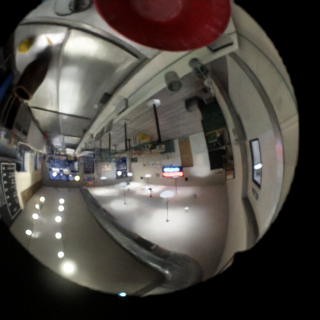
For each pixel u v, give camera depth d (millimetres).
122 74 384
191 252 499
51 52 160
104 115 713
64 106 524
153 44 150
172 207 2797
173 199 3547
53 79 291
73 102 511
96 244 909
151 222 2022
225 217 1008
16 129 750
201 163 4608
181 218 1905
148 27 148
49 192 3077
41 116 546
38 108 452
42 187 3303
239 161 796
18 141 1100
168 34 153
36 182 2675
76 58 244
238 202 564
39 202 1625
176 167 5827
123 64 330
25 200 992
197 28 103
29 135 1619
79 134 1129
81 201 3318
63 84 349
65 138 1248
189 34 128
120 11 87
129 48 276
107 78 394
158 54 278
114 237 1073
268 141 161
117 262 476
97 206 2346
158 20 135
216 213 1405
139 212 2767
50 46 132
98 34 190
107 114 704
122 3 68
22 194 962
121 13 93
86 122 821
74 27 119
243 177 563
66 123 774
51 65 216
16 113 693
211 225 1041
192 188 4330
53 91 363
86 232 1263
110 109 642
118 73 375
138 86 455
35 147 2162
